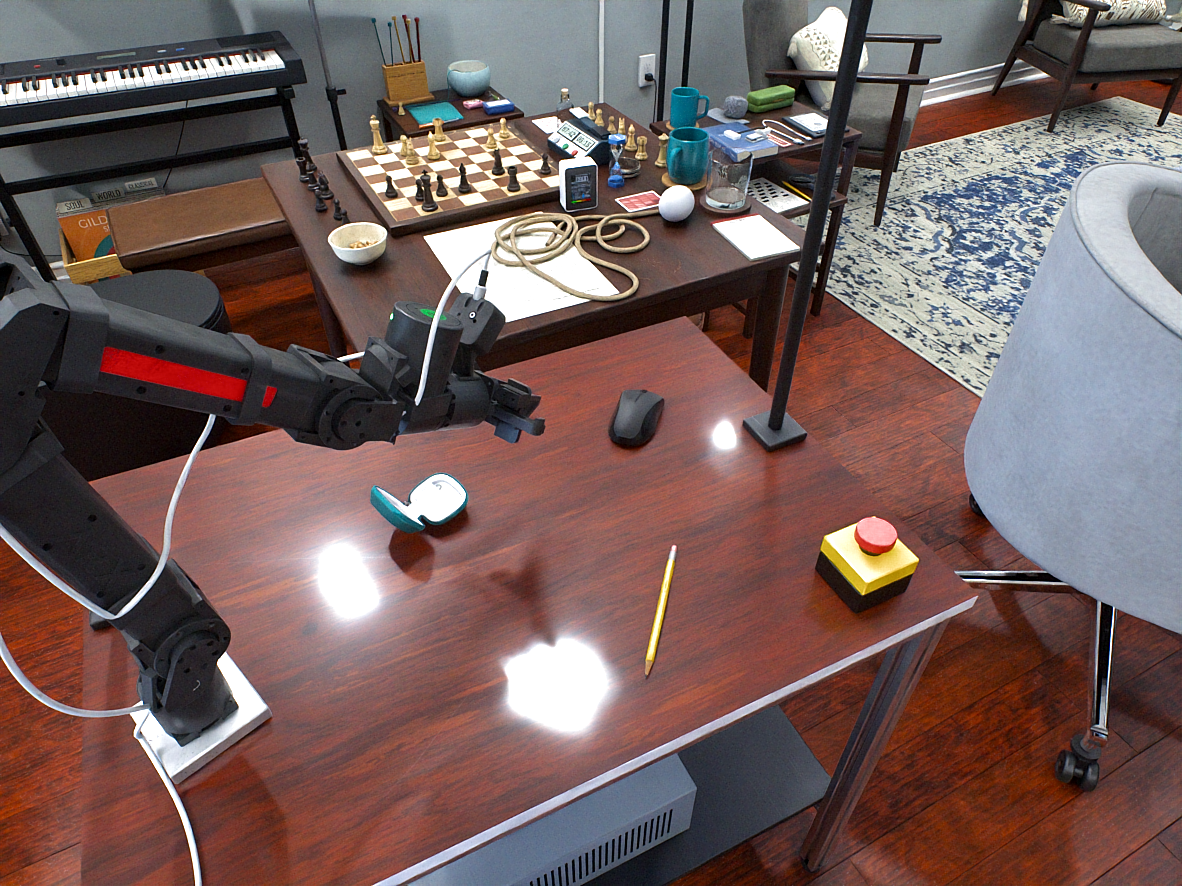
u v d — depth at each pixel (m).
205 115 2.402
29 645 1.679
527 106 3.109
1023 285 2.738
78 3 2.298
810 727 1.530
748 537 0.887
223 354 0.539
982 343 2.480
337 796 0.672
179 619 0.624
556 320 1.243
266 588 0.837
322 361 0.648
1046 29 3.788
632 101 3.312
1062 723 1.537
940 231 3.040
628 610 0.813
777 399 0.975
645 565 0.857
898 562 0.790
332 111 2.529
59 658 1.655
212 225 2.128
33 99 2.087
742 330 2.554
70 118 2.449
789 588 0.833
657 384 1.098
